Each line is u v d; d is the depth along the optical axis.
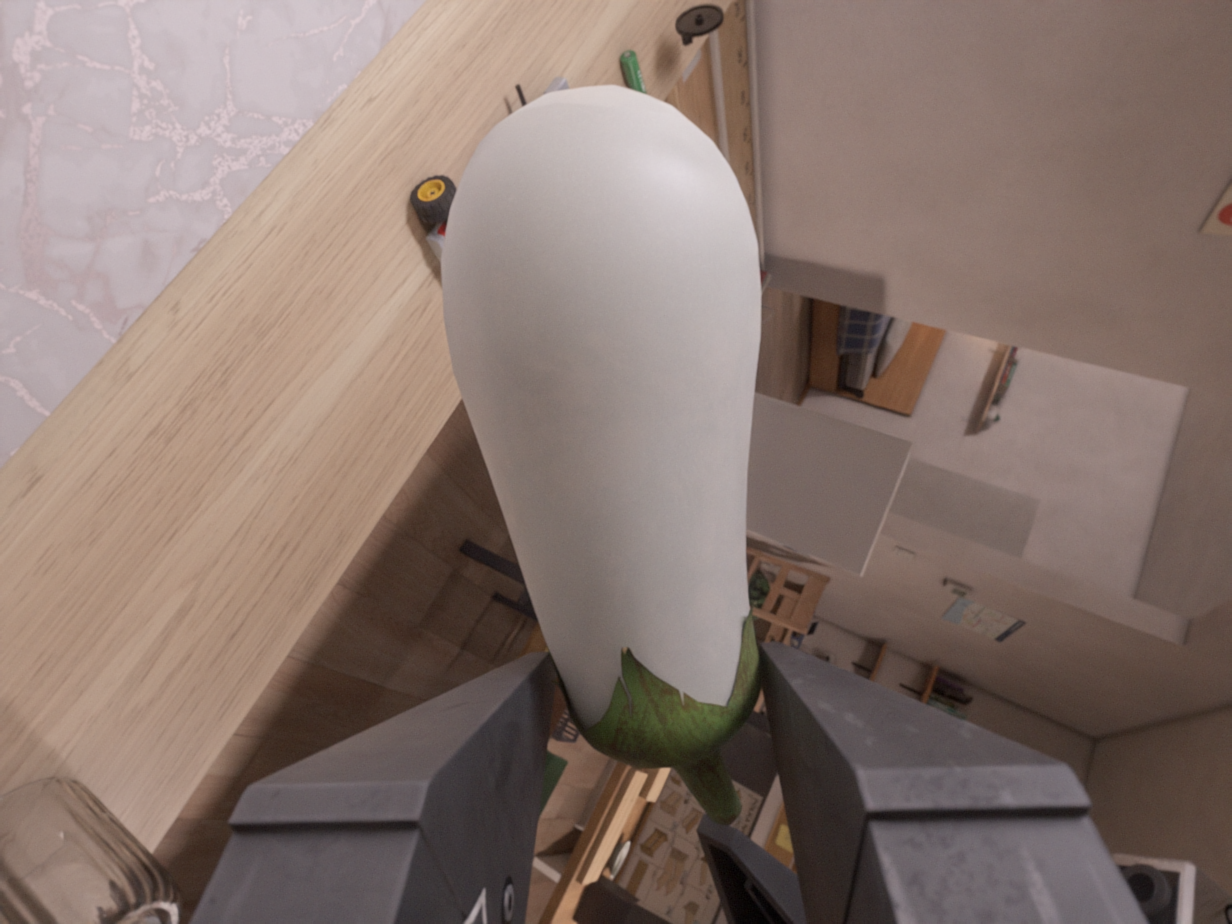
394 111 0.402
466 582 2.096
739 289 0.138
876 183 1.530
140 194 0.302
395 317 0.458
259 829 0.086
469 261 0.135
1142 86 1.122
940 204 1.496
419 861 0.083
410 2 0.385
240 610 0.430
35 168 0.267
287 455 0.421
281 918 0.077
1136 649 2.842
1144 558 4.471
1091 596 2.782
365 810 0.085
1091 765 4.012
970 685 4.371
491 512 2.082
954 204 1.479
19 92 0.256
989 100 1.259
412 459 0.524
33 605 0.323
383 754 0.099
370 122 0.391
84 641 0.350
